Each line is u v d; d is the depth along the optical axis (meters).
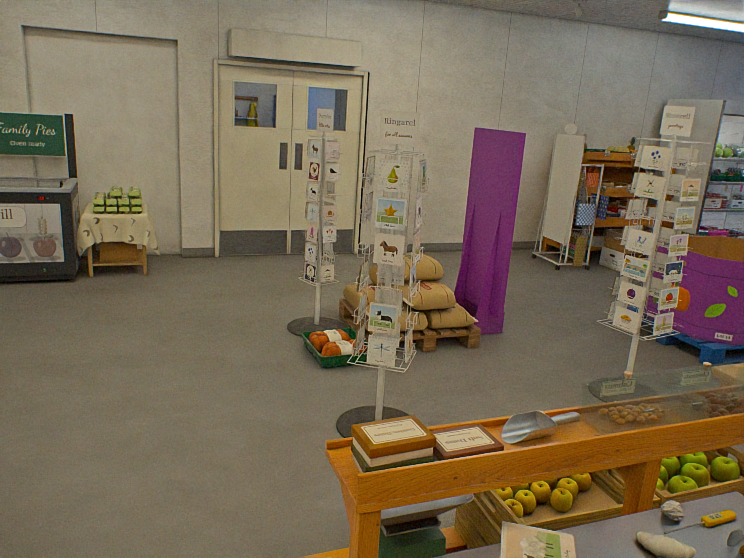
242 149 6.832
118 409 3.583
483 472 1.364
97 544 2.521
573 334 5.315
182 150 6.606
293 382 4.070
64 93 6.216
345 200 7.418
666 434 1.542
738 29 7.124
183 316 5.124
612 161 8.564
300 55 6.548
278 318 5.225
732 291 4.781
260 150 6.904
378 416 3.546
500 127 7.862
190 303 5.448
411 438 1.361
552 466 1.434
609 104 8.342
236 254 7.136
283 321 5.163
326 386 4.045
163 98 6.546
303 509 2.820
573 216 7.556
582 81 8.096
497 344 4.971
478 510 1.976
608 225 7.794
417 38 7.164
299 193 7.196
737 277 4.745
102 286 5.747
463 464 1.337
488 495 1.913
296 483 3.007
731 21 7.040
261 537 2.623
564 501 1.963
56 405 3.581
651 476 1.579
